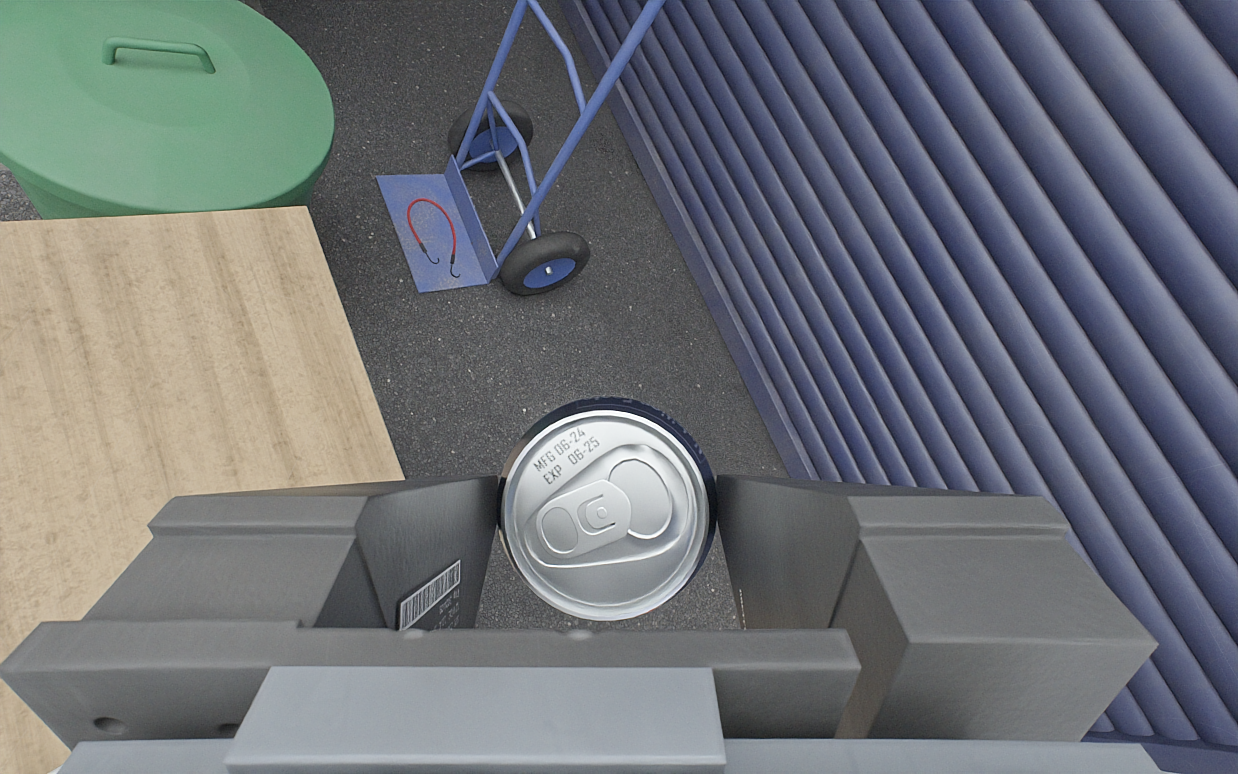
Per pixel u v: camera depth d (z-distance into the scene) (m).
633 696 0.051
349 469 0.517
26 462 0.419
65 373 0.449
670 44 1.977
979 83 1.305
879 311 1.614
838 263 1.667
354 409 0.539
